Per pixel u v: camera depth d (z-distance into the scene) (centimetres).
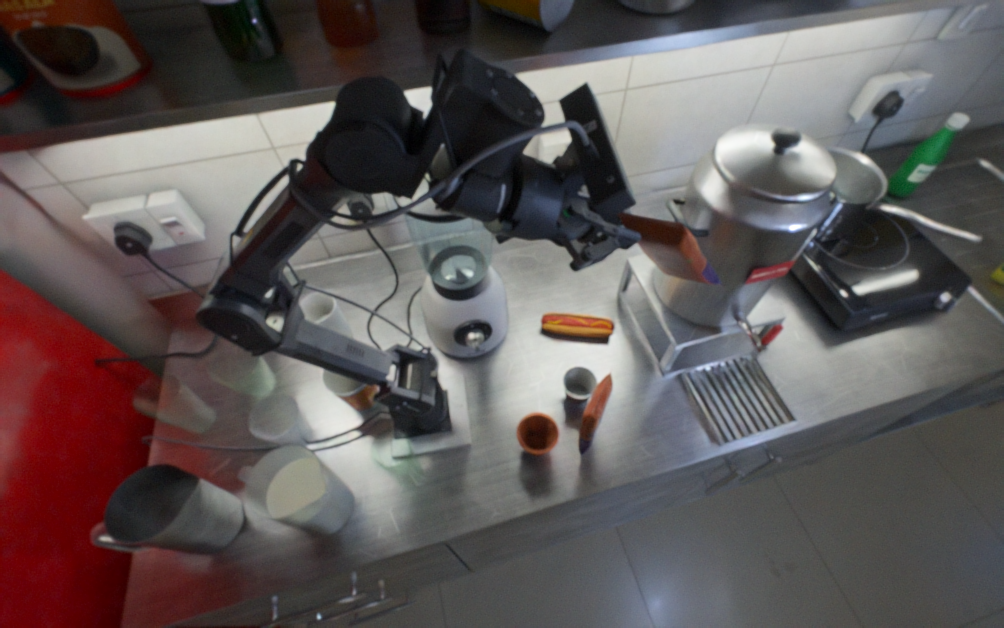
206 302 45.9
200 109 45.9
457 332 79.4
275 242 40.4
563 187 40.1
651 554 145.4
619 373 86.2
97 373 85.7
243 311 46.5
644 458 77.2
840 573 142.2
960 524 150.1
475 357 88.3
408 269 99.7
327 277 94.8
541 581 141.3
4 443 65.7
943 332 91.2
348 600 75.2
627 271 90.0
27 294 75.1
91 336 86.4
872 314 88.4
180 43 53.1
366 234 89.7
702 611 136.7
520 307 95.0
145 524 63.4
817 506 153.4
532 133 30.8
